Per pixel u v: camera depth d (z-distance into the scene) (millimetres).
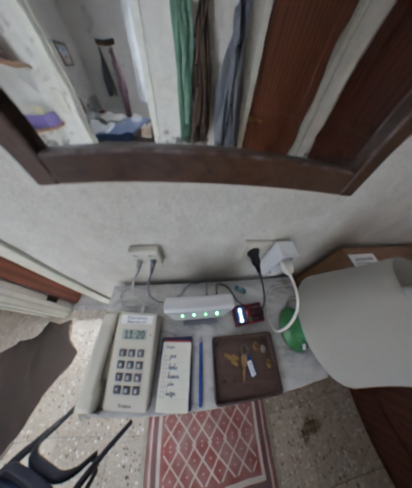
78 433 637
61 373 769
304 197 207
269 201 209
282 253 266
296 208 226
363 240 348
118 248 277
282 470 629
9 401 657
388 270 149
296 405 805
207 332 369
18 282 625
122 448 635
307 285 280
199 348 341
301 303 268
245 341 359
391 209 243
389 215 260
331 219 258
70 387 745
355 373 171
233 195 195
